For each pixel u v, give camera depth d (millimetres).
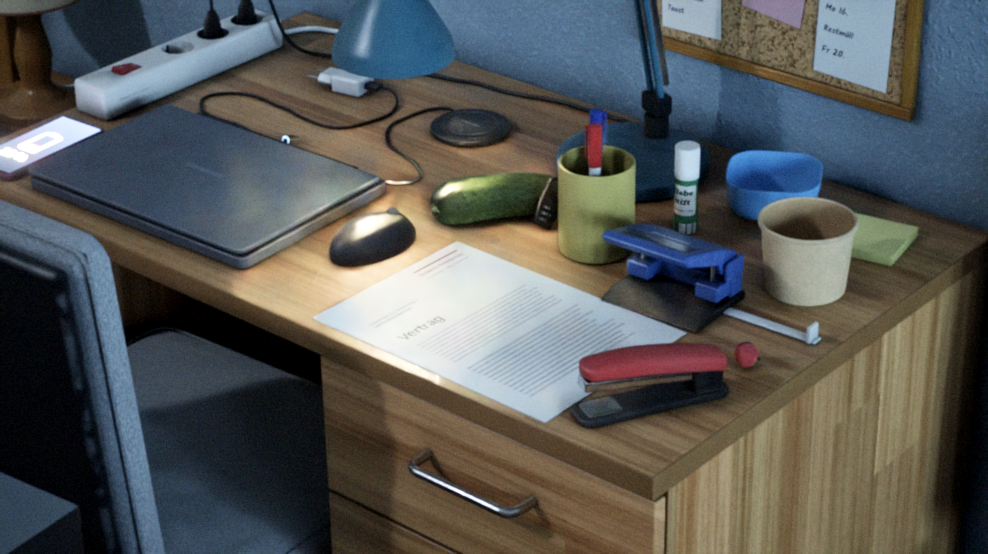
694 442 2010
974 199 2367
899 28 2339
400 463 2201
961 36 2303
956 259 2304
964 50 2307
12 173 2499
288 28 2879
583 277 2283
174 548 2357
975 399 2465
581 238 2295
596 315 2212
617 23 2602
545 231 2373
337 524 2306
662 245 2167
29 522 1723
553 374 2115
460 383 2103
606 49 2628
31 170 2465
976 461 2496
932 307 2291
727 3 2475
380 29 2255
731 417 2046
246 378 2647
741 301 2234
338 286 2275
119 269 2779
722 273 2203
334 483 2283
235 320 2971
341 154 2547
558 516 2076
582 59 2659
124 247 2358
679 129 2600
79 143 2567
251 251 2311
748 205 2359
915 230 2339
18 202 2456
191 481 2472
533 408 2063
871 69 2380
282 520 2408
